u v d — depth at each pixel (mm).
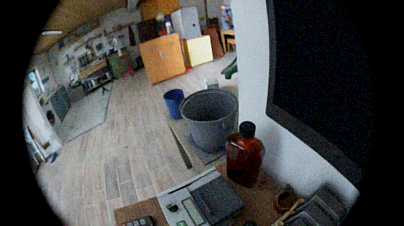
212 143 552
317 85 100
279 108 164
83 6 1532
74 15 1632
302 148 223
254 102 320
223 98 636
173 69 2964
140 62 4681
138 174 1242
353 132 69
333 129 94
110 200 972
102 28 3318
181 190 306
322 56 83
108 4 2372
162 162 1347
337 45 63
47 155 1444
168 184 1135
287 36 109
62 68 3004
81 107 2968
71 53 3019
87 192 1005
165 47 2645
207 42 3240
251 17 212
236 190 350
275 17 108
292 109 143
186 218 244
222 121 473
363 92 51
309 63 100
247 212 287
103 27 3320
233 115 514
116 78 4059
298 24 89
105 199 972
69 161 1386
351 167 71
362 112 56
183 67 3053
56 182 1007
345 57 60
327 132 102
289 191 273
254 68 274
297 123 143
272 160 329
